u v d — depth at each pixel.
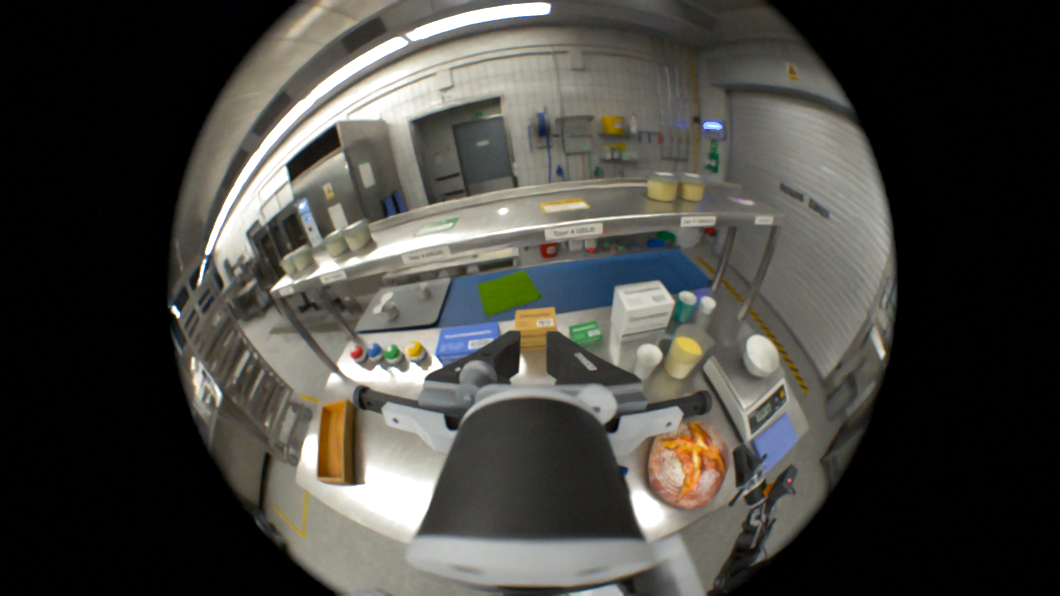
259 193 1.907
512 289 1.098
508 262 1.299
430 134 5.159
